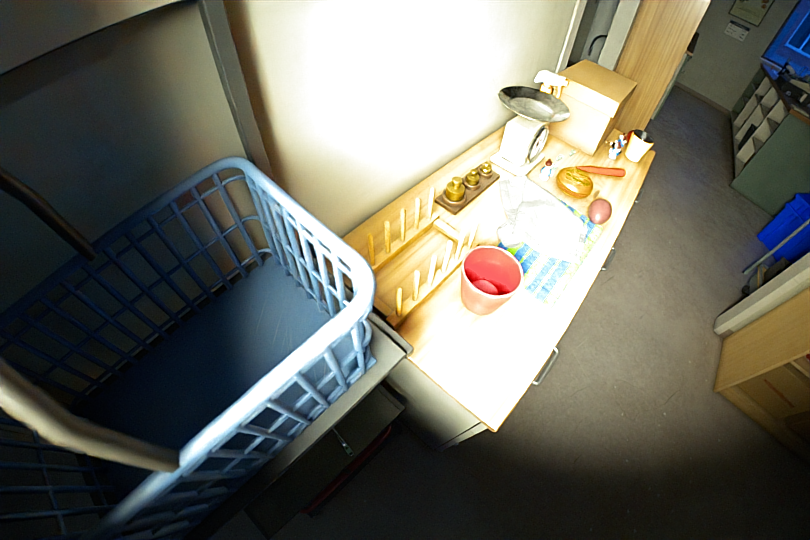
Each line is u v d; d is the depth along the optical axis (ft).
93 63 0.667
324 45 1.278
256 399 0.626
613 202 2.650
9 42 0.433
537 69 3.116
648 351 4.722
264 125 1.317
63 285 0.801
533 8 2.305
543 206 2.417
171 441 1.029
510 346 1.849
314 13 1.135
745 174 7.346
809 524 2.766
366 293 0.788
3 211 0.647
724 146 9.583
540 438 3.980
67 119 0.691
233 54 0.910
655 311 5.183
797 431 3.359
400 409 2.563
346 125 1.703
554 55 3.233
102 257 1.019
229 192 1.380
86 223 0.905
